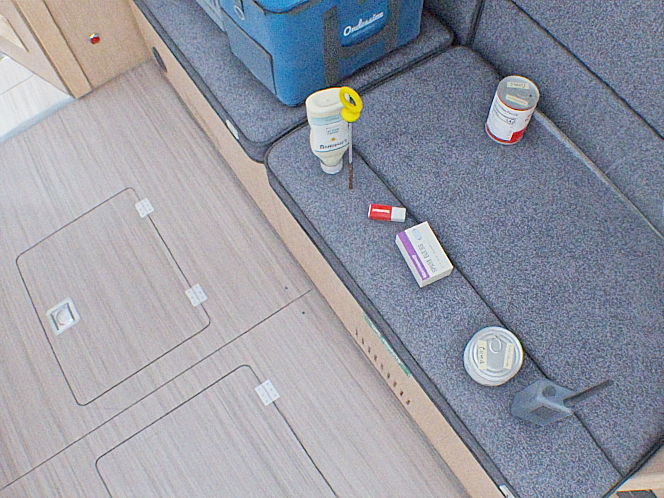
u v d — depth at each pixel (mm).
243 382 1289
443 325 869
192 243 1439
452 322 870
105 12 1476
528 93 924
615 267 904
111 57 1617
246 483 1193
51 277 1401
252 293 1381
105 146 1575
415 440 1232
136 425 1244
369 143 1013
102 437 1231
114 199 1498
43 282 1395
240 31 971
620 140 937
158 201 1493
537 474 775
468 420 824
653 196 933
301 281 1394
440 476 1198
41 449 1215
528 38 1003
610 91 901
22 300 1374
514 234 929
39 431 1233
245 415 1257
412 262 881
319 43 936
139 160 1551
